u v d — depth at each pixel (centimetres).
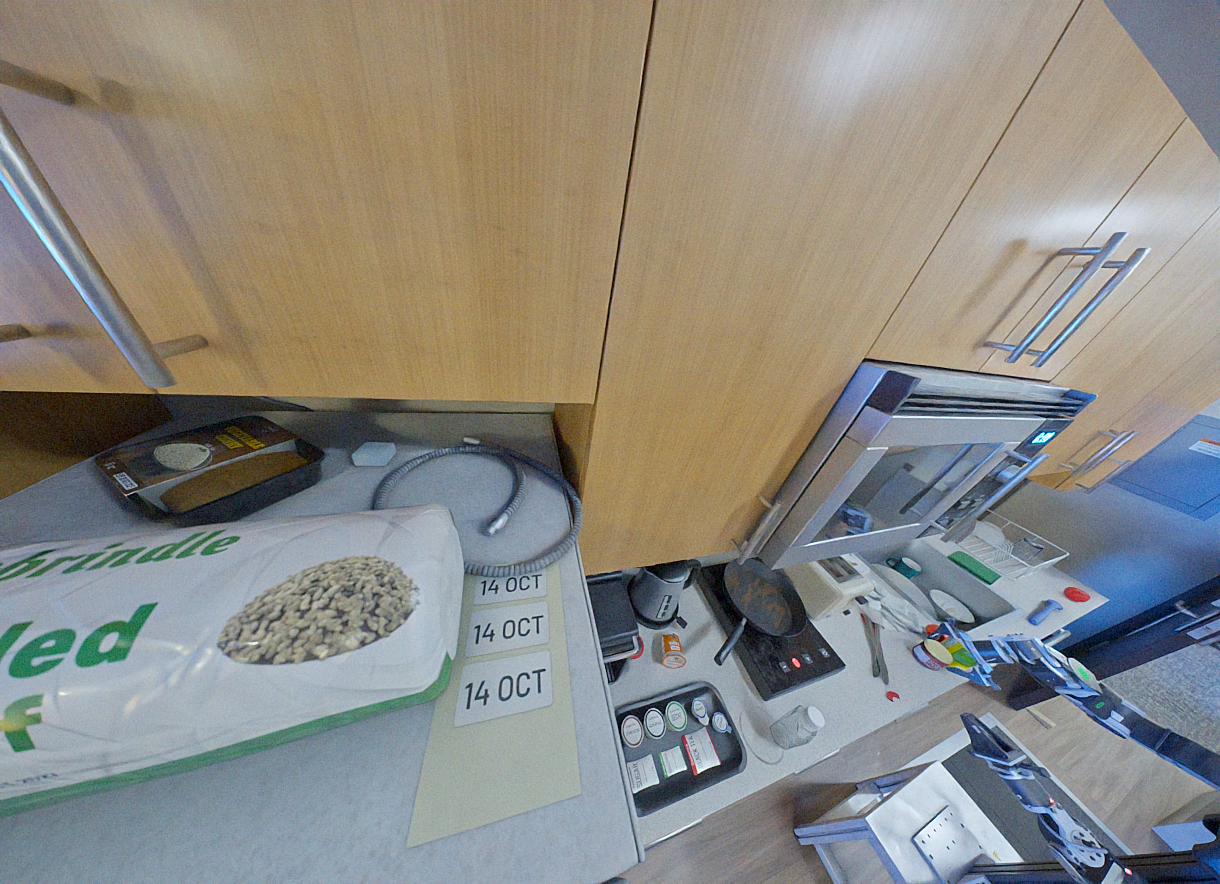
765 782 59.3
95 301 14.3
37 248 15.3
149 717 11.3
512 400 27.8
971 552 131.5
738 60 18.5
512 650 22.8
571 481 45.1
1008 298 37.8
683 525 47.9
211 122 14.7
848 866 100.6
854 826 85.8
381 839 14.5
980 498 61.2
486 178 18.7
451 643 19.4
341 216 17.9
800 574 96.0
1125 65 24.6
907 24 19.5
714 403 34.6
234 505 28.0
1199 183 35.3
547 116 17.8
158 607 12.3
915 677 81.5
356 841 14.3
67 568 13.0
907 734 137.4
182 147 14.8
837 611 90.6
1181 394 81.8
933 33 20.1
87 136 13.8
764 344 31.7
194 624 12.3
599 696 21.1
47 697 10.3
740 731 66.2
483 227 20.0
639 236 22.8
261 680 12.5
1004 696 157.7
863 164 23.9
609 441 33.7
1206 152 32.7
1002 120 24.7
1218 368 78.6
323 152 16.3
